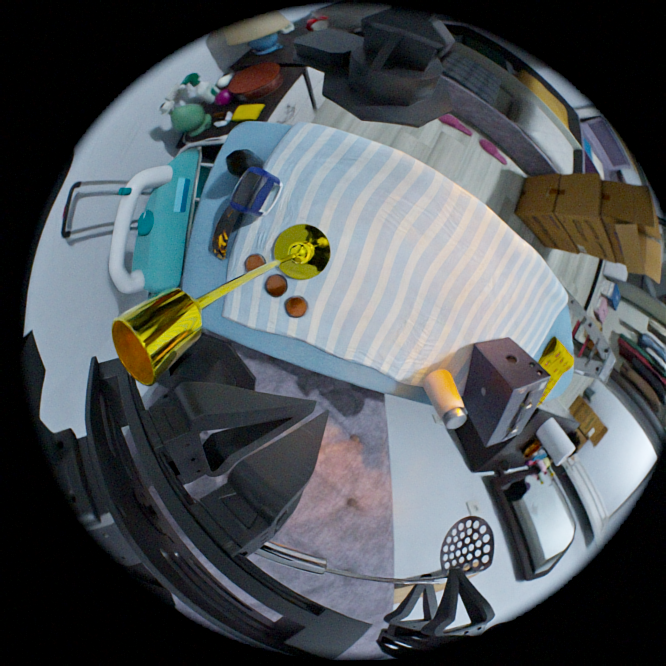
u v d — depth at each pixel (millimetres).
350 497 403
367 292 303
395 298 308
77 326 263
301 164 221
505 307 316
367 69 99
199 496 246
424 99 158
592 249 552
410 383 375
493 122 541
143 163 290
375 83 124
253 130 186
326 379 687
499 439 280
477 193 929
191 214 246
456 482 708
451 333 335
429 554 364
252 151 204
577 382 1737
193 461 58
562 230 685
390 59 82
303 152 212
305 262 261
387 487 445
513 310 319
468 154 815
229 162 161
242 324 317
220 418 64
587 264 1049
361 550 278
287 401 103
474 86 386
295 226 252
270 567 188
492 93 381
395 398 1160
